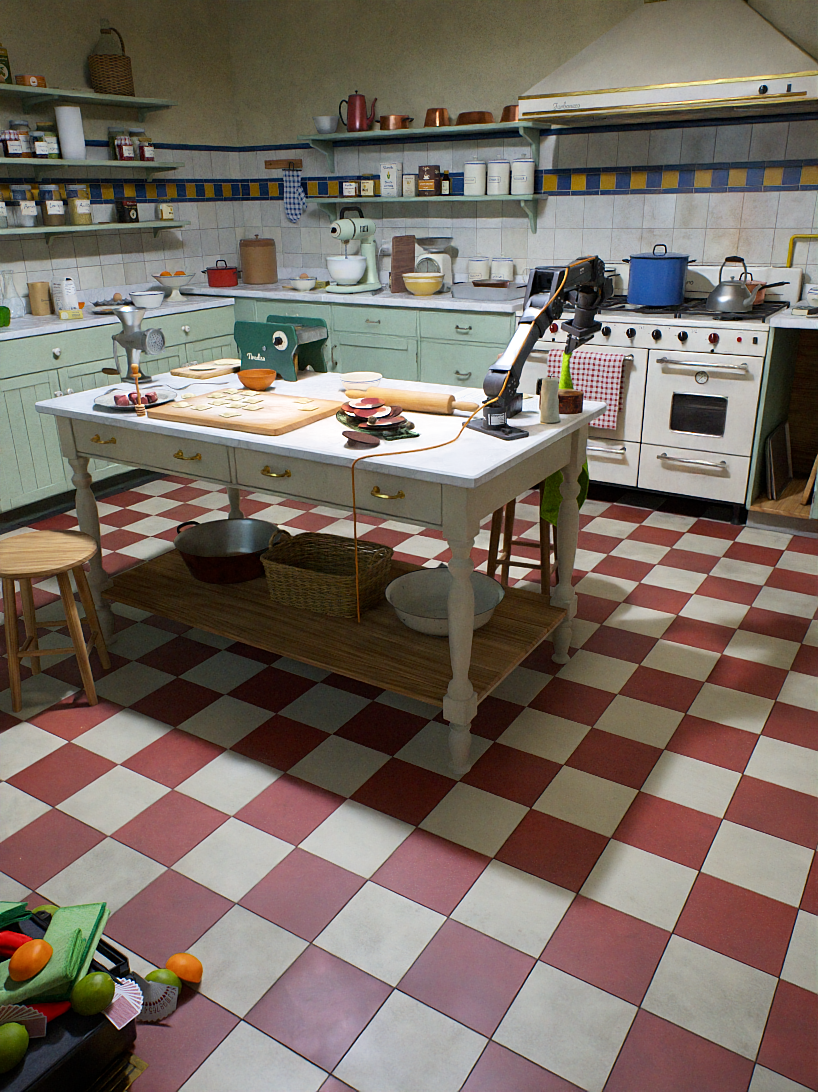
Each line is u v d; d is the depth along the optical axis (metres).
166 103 4.504
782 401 3.899
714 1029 1.554
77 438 2.634
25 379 3.850
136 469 4.557
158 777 2.250
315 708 2.535
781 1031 1.549
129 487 4.501
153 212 4.878
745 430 3.625
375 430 2.185
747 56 3.321
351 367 4.592
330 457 2.063
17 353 3.795
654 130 4.035
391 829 2.049
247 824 2.075
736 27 3.389
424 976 1.666
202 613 2.675
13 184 4.168
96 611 2.904
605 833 2.023
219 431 2.264
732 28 3.396
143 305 4.424
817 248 3.835
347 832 2.042
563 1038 1.541
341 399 2.590
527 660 2.770
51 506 4.164
